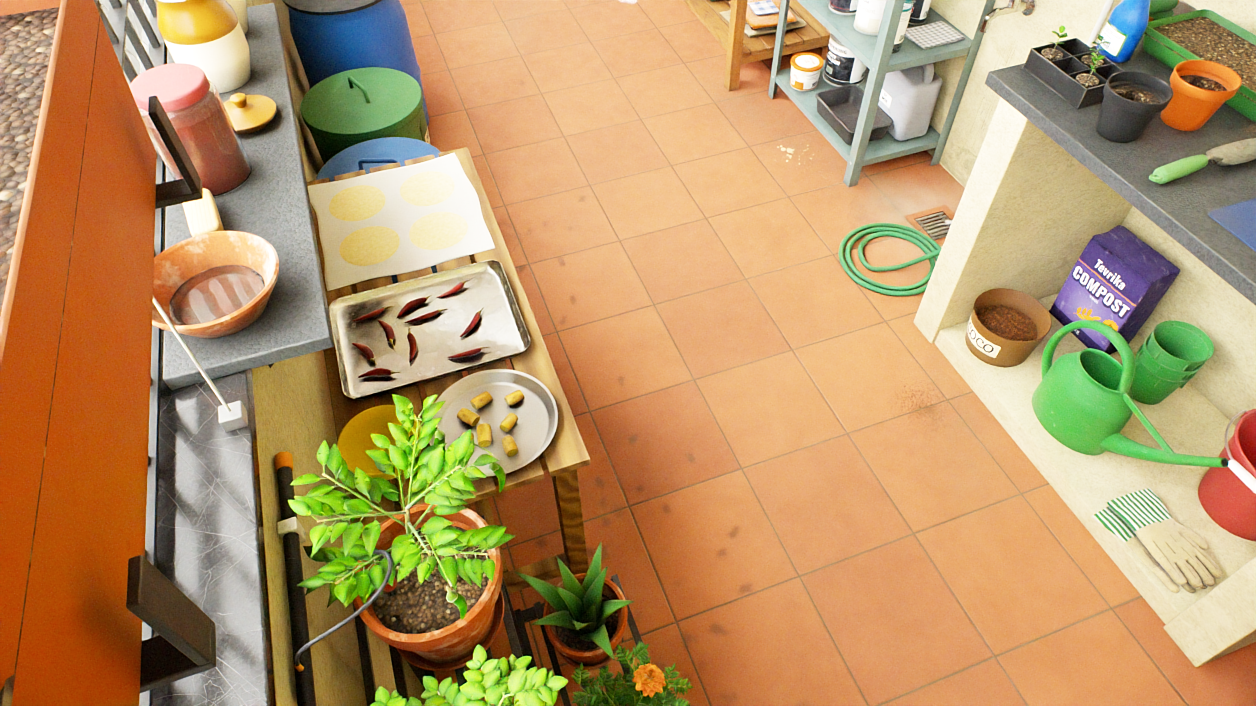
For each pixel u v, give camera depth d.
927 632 1.716
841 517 1.895
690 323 2.302
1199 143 1.506
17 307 0.280
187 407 0.891
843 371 2.180
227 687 0.695
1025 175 1.821
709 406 2.110
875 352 2.222
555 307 2.351
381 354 1.432
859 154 2.593
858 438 2.038
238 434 0.867
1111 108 1.474
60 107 0.371
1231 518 1.761
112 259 0.395
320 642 0.905
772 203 2.644
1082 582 1.784
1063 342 2.159
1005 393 2.050
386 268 1.576
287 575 0.830
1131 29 1.633
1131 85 1.508
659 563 1.825
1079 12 2.078
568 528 1.512
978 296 2.109
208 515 0.804
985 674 1.658
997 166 1.801
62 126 0.368
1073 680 1.649
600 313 2.333
